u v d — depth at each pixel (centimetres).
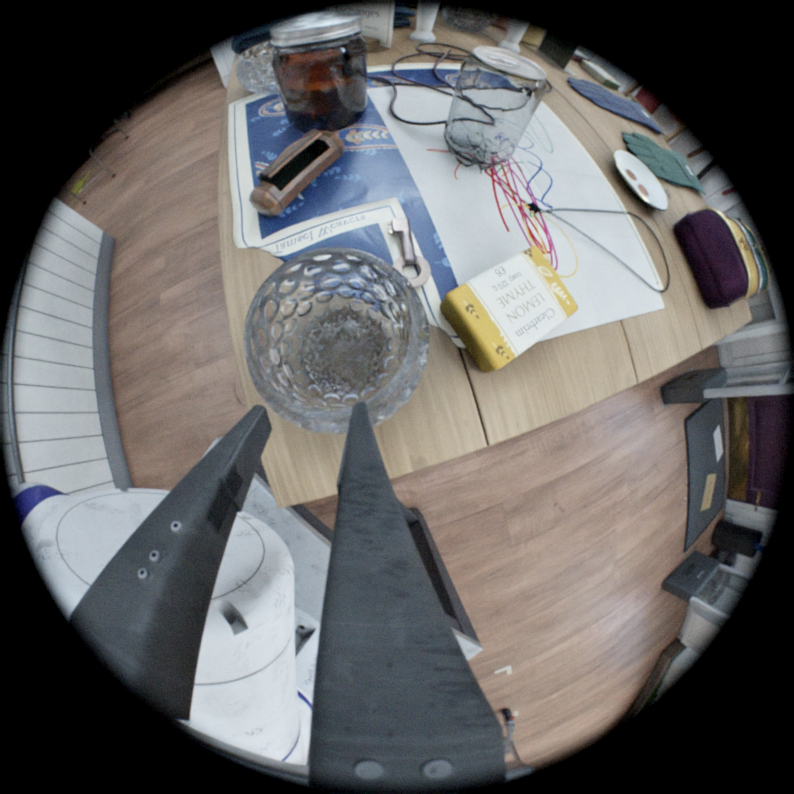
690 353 22.8
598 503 102.9
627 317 22.1
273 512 31.1
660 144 25.2
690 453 107.6
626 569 103.7
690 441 107.7
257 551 13.4
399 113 21.3
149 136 92.8
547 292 18.6
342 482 7.4
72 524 7.6
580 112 23.4
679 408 107.9
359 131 21.0
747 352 87.1
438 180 21.2
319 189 20.6
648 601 105.0
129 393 91.6
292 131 20.6
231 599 8.9
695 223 18.8
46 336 51.0
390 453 20.4
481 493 99.7
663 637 106.8
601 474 103.2
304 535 31.2
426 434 20.6
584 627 101.6
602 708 102.6
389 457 20.4
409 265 20.8
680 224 21.4
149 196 93.3
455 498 99.0
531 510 100.8
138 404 91.9
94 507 10.3
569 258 21.7
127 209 92.1
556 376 21.4
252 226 20.1
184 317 94.3
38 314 45.3
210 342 94.9
